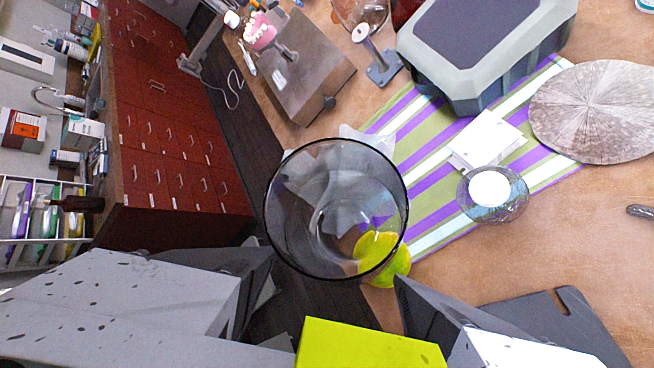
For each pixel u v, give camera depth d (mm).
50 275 57
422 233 358
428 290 116
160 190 1390
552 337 260
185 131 1905
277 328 1633
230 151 2307
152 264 68
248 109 2252
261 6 672
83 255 65
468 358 68
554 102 283
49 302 51
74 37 2395
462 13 296
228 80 2538
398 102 414
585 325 248
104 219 1204
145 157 1472
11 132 1482
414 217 368
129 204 1213
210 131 2150
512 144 279
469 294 316
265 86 649
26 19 2303
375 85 451
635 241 246
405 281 124
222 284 67
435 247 345
